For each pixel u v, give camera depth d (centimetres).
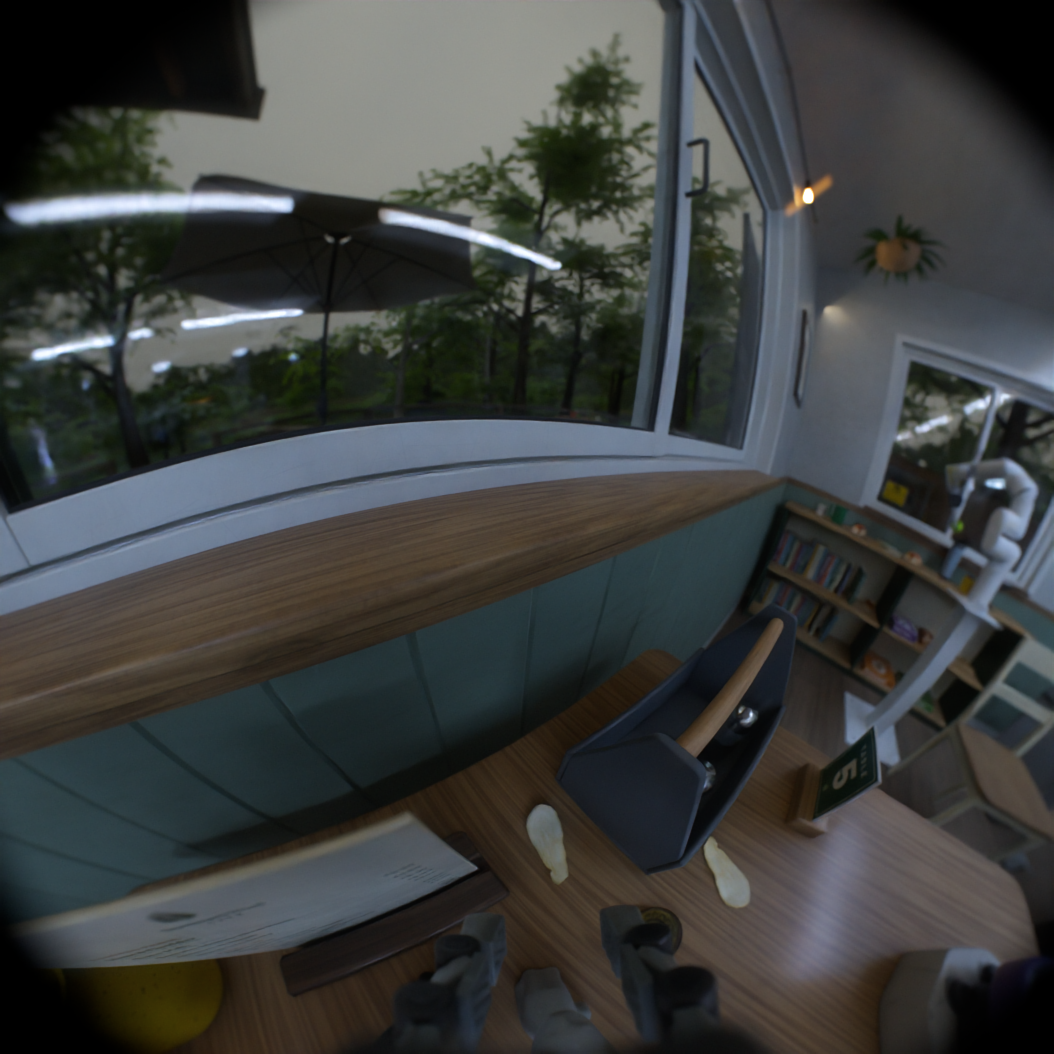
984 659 50.5
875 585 116.3
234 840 11.3
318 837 13.2
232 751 11.2
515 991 6.0
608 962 8.1
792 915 8.0
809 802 15.9
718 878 12.8
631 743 13.9
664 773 12.1
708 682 30.7
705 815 16.3
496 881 11.8
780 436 88.0
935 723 65.6
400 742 22.8
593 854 16.5
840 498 128.8
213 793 9.9
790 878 11.0
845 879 8.7
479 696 27.7
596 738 21.3
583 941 9.7
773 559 162.0
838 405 113.6
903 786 49.2
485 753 34.3
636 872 14.8
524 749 26.0
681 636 79.6
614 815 16.4
